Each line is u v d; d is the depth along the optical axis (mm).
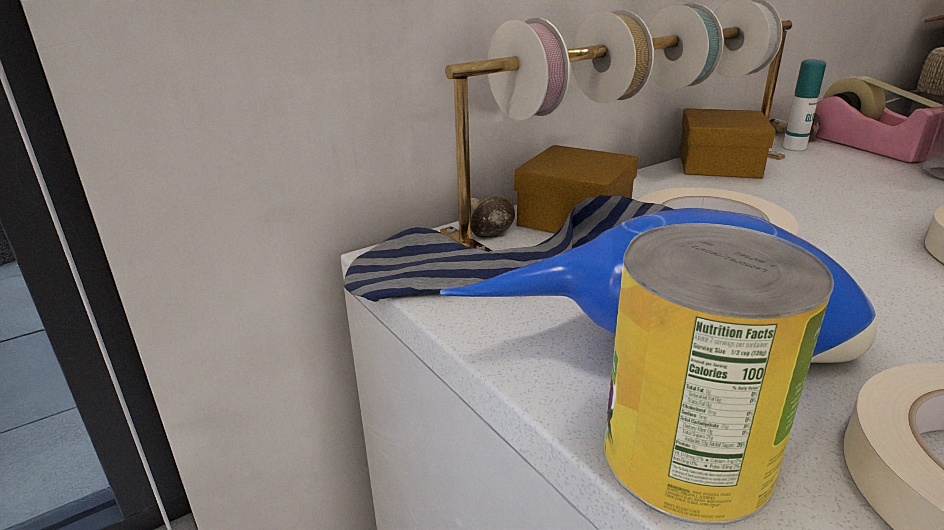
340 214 489
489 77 484
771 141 595
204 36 386
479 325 384
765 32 565
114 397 569
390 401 475
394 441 495
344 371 550
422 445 443
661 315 219
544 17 532
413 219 531
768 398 221
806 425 300
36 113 456
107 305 535
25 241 482
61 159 476
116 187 389
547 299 411
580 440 293
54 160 473
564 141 601
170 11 370
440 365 377
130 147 385
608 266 317
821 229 504
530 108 453
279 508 566
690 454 235
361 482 615
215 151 416
